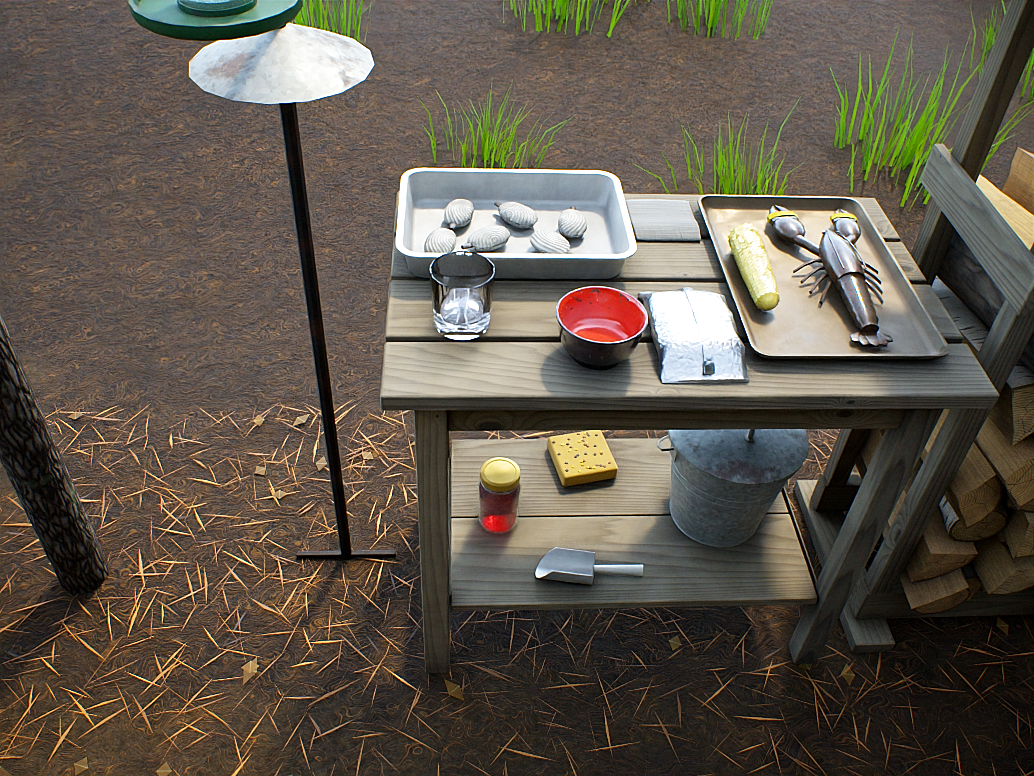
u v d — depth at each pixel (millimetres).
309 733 1583
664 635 1762
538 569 1619
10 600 1747
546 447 1842
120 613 1738
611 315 1242
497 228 1389
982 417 1401
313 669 1673
